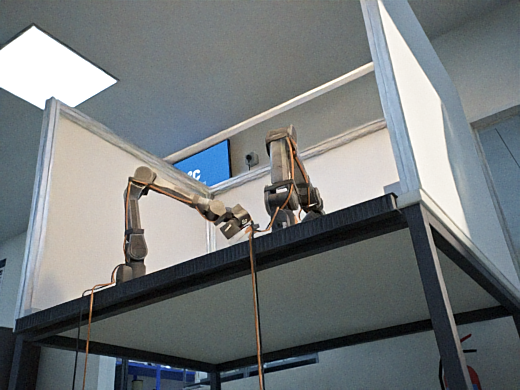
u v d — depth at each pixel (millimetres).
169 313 1804
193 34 3163
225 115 3867
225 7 3007
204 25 3109
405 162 1254
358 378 2880
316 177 2694
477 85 3082
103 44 3187
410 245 1426
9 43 3126
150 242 2525
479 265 1557
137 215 1802
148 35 3147
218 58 3352
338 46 3342
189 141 4123
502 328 2579
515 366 2500
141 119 3838
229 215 1913
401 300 1868
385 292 1776
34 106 3639
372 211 1214
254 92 3665
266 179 2871
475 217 1685
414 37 1832
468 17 3229
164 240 2615
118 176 2487
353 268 1553
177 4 2966
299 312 1915
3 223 5085
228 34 3183
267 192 1513
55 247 2071
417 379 2712
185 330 2008
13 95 3531
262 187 2866
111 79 3430
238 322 1971
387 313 2005
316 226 1279
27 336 1791
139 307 1603
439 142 1585
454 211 1424
